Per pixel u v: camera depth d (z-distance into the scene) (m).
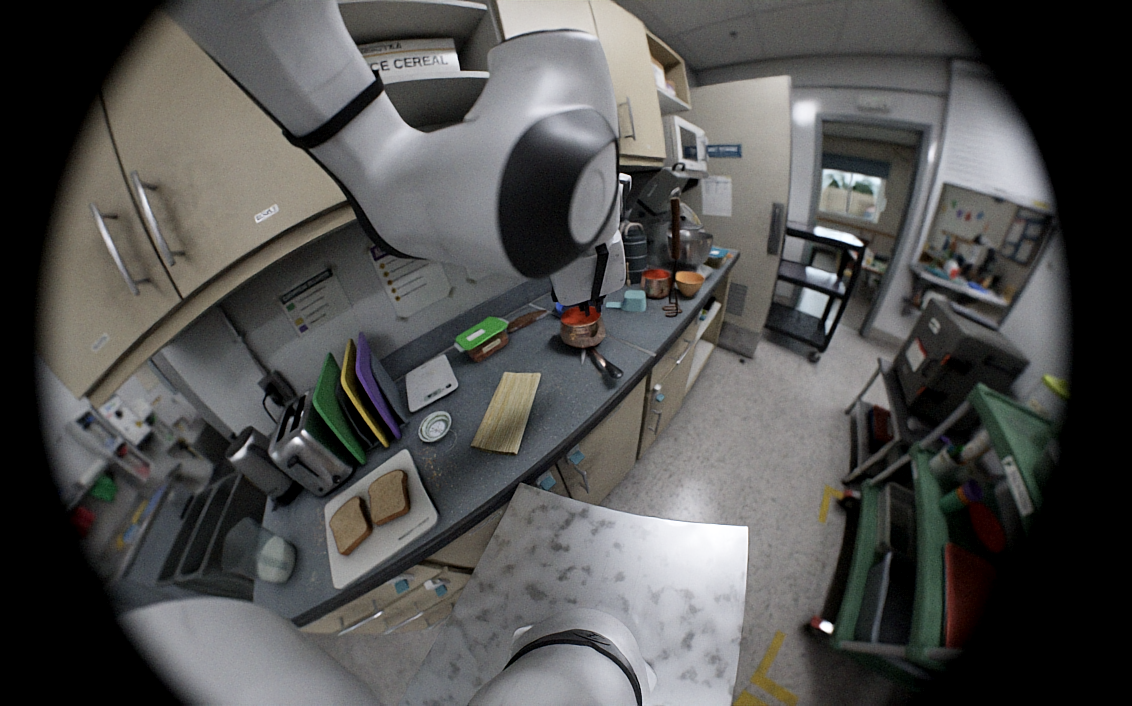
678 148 0.802
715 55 0.955
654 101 0.676
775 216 0.988
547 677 0.052
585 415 0.508
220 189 0.122
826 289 1.046
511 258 0.100
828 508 0.571
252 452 0.288
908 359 0.436
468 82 0.353
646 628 0.151
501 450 0.459
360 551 0.269
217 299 0.176
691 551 0.219
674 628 0.141
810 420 0.992
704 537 0.228
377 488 0.381
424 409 0.610
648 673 0.100
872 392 0.869
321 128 0.059
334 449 0.403
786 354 1.495
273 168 0.177
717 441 1.155
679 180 0.768
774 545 0.588
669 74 0.822
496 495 0.384
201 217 0.113
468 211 0.087
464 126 0.081
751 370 1.494
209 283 0.158
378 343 0.693
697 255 0.859
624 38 0.459
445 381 0.672
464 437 0.512
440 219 0.096
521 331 0.860
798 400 1.140
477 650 0.145
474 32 0.315
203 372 0.268
